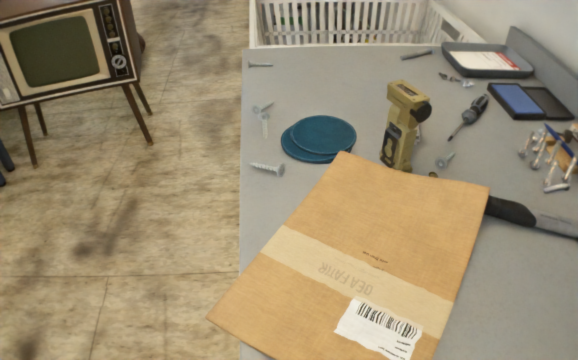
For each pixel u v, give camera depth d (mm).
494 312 374
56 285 1404
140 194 1774
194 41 3066
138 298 1373
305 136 585
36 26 1488
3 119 2315
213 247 1547
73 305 1343
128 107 2341
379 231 456
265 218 480
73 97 2470
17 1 1570
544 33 745
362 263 423
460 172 536
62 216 1674
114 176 1870
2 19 1396
